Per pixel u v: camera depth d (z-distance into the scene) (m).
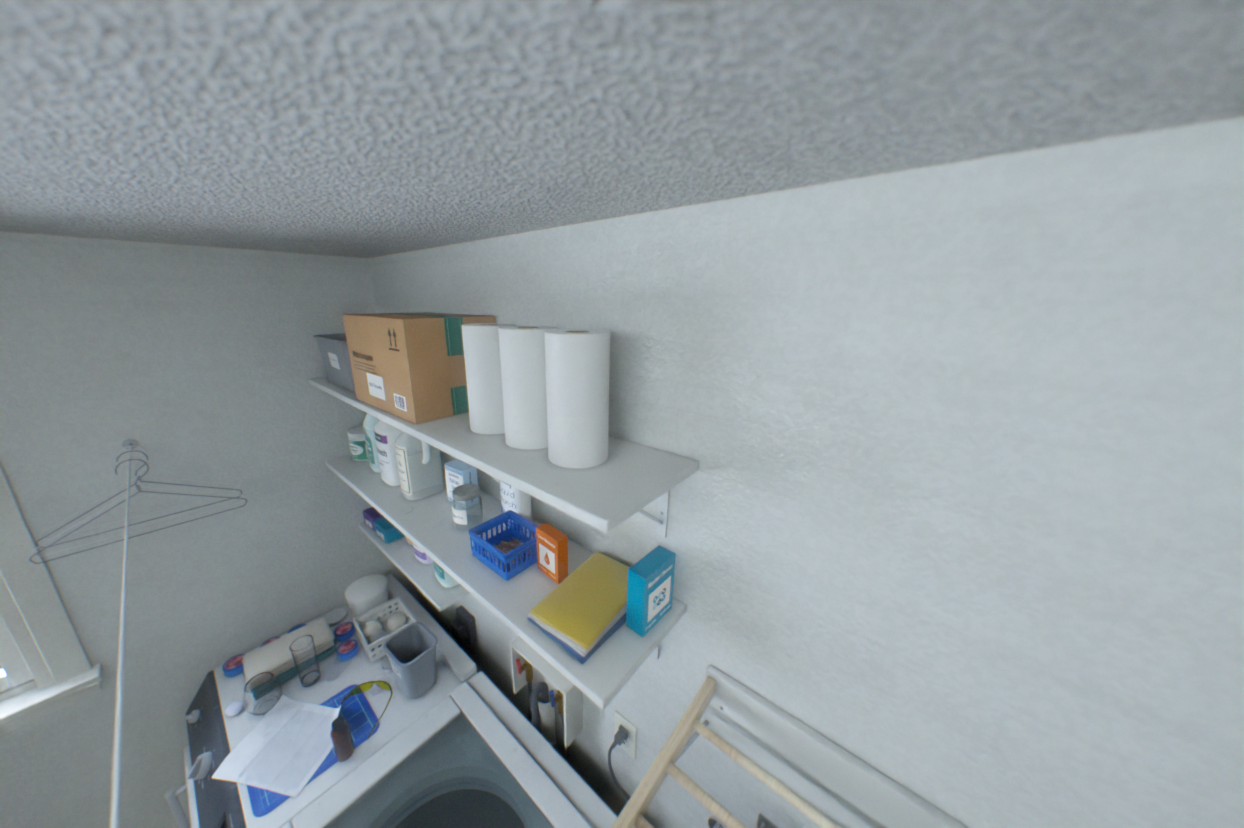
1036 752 0.476
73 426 1.033
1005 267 0.412
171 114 0.320
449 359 0.928
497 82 0.271
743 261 0.586
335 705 1.221
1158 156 0.338
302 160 0.427
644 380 0.751
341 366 1.202
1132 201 0.352
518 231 0.873
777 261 0.555
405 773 1.050
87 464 1.063
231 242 1.069
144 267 1.075
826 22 0.210
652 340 0.720
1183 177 0.332
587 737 1.151
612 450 0.749
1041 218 0.389
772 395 0.598
